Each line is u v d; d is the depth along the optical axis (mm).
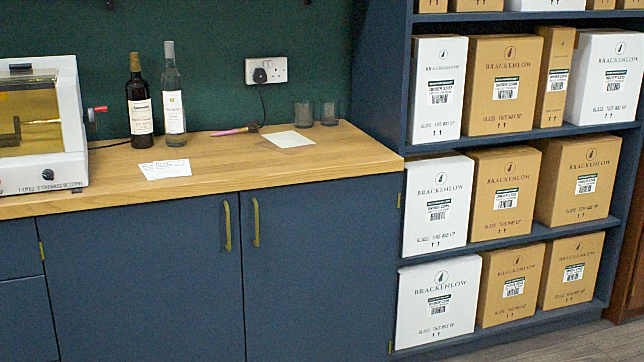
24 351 1677
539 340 2539
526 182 2259
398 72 1917
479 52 2000
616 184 2488
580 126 2253
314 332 2011
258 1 2072
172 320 1808
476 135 2110
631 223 2502
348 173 1828
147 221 1676
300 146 1979
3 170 1528
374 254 1989
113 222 1643
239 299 1866
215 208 1735
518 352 2462
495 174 2199
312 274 1930
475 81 2033
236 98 2161
